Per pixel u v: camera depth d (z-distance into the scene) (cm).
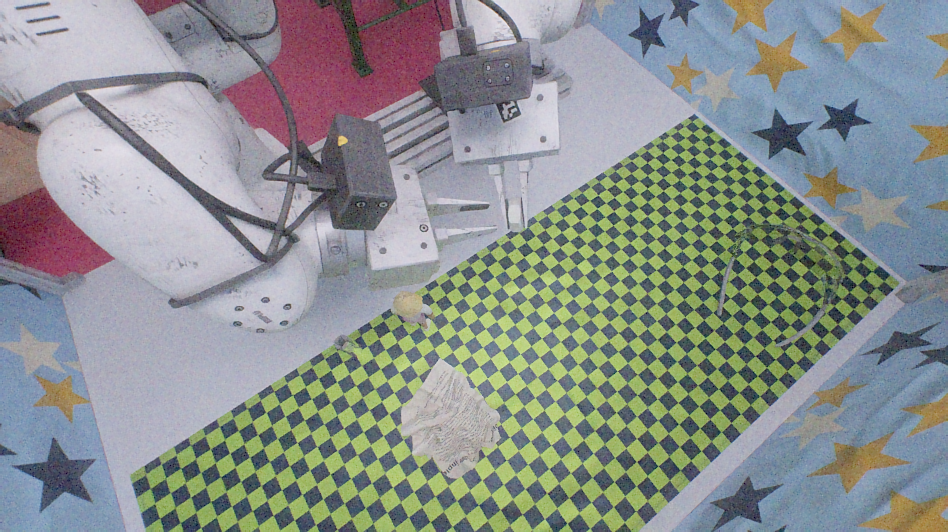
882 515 30.1
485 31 31.1
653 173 68.0
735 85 65.3
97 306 59.0
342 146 24.1
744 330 56.7
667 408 52.5
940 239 53.4
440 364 54.8
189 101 21.0
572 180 67.6
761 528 37.5
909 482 31.1
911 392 40.2
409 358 55.4
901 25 45.6
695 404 52.7
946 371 39.5
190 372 54.9
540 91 32.7
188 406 53.1
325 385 54.0
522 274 60.5
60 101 17.9
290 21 196.1
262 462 50.2
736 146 70.4
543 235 63.2
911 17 44.6
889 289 59.1
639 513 47.7
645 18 72.5
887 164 53.8
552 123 33.4
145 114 18.2
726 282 57.0
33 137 149.0
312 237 29.0
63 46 16.9
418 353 55.7
